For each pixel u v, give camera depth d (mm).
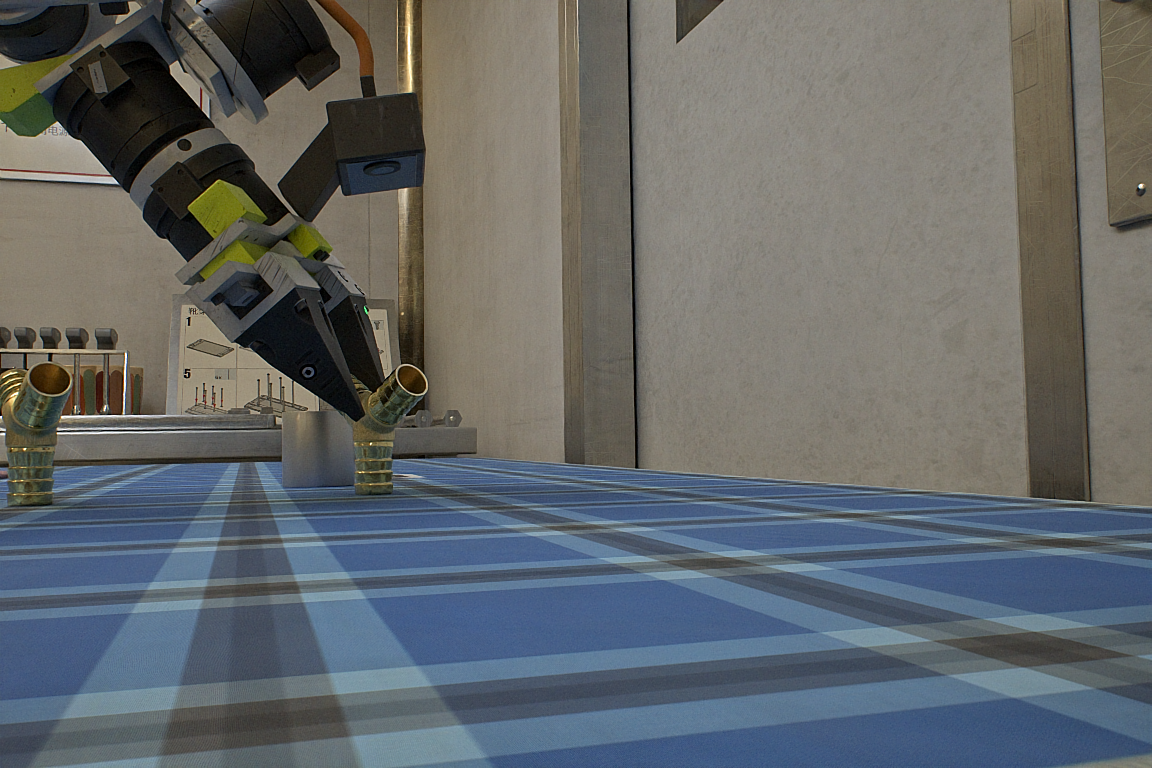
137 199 515
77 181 2116
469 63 1817
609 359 1186
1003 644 138
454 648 141
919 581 197
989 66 628
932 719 103
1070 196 561
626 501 443
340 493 543
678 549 257
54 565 243
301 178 529
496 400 1611
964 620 156
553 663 131
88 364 2112
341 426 627
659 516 360
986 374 629
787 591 187
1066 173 563
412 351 2307
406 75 2346
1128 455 528
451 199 1975
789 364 859
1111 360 538
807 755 92
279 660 135
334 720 106
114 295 2135
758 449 911
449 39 2000
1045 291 583
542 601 180
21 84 505
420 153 522
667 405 1109
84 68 492
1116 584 189
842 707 108
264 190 523
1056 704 108
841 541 270
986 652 133
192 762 93
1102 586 187
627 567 224
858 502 416
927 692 113
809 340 828
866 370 752
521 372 1464
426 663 132
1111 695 111
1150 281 515
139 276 2152
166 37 532
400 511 404
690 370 1051
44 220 2103
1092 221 551
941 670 124
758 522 330
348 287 572
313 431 618
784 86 868
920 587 189
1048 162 576
